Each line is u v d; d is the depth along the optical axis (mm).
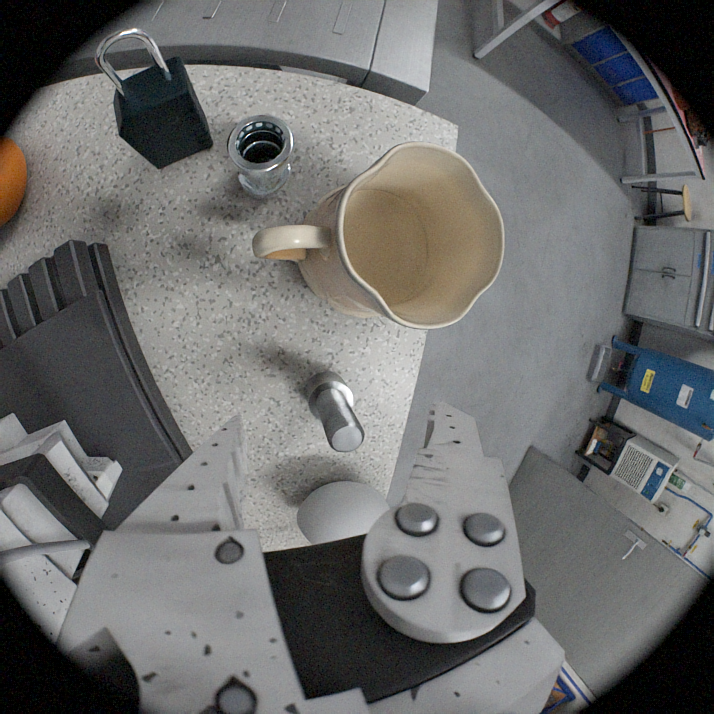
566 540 1241
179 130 95
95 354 106
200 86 110
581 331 1578
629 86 869
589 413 1954
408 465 1427
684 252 1097
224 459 63
